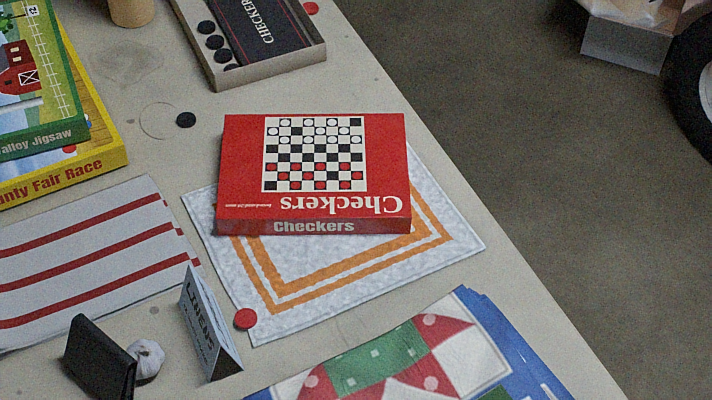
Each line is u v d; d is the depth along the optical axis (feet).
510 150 8.018
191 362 4.003
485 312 3.930
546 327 4.126
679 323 6.964
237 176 4.460
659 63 8.484
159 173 4.657
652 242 7.425
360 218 4.318
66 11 5.409
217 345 3.782
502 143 8.067
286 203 4.361
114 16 5.289
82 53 5.191
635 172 7.877
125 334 4.085
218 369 3.983
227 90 5.022
